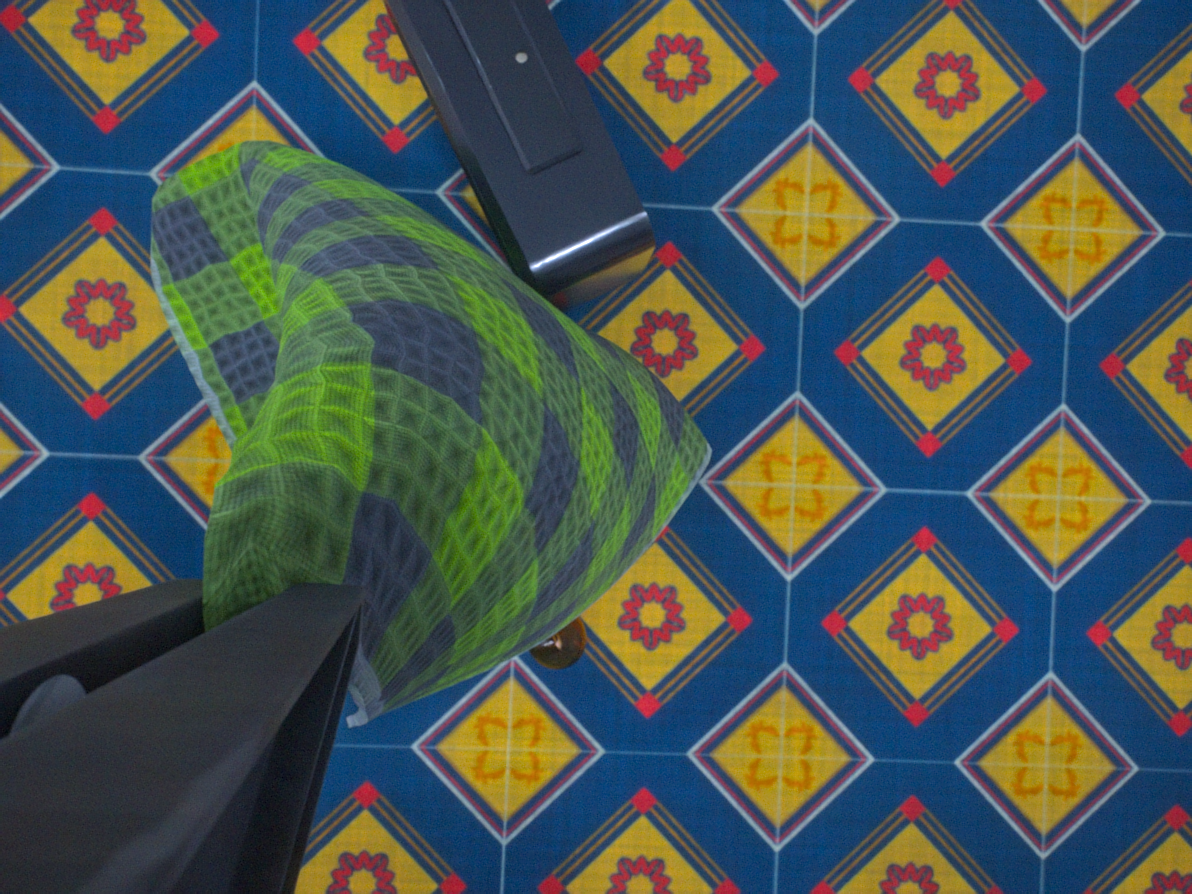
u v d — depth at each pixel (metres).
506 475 0.159
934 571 0.370
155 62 0.352
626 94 0.361
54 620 0.074
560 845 0.363
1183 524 0.375
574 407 0.212
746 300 0.365
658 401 0.316
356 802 0.358
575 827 0.363
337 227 0.214
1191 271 0.374
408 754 0.359
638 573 0.363
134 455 0.353
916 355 0.368
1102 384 0.373
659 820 0.365
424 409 0.133
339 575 0.103
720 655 0.365
